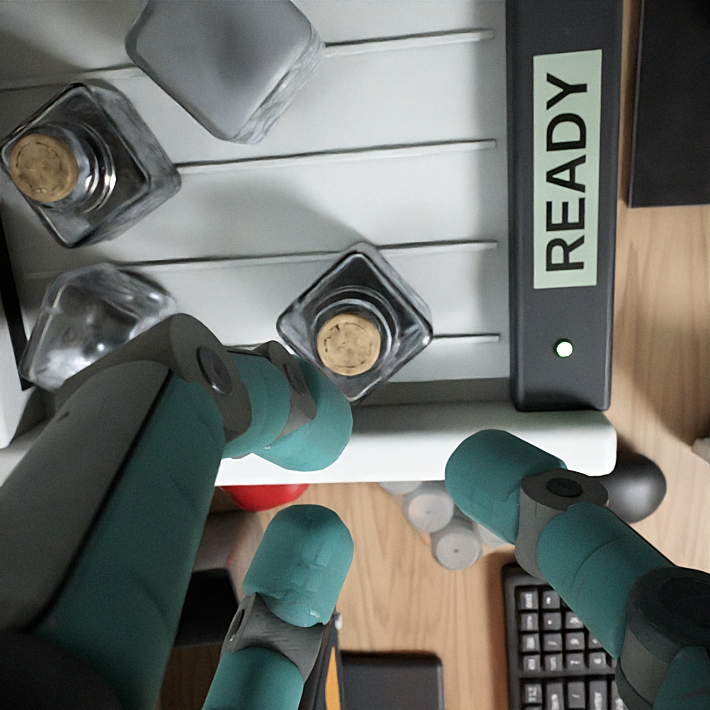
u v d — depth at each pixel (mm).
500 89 304
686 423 531
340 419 158
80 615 53
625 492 512
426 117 310
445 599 599
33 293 355
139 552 62
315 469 162
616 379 527
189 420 84
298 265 336
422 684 610
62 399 97
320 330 271
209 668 647
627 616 118
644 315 511
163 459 75
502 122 307
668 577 120
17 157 265
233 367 110
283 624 161
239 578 518
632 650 116
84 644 52
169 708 666
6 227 347
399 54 304
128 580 58
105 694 51
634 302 510
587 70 280
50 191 267
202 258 340
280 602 162
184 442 80
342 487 579
